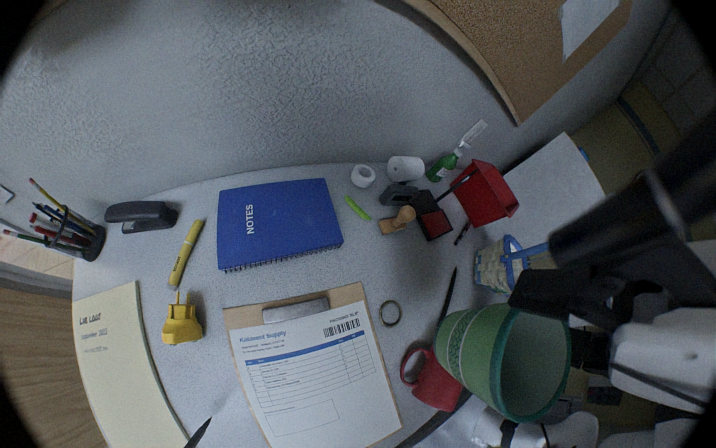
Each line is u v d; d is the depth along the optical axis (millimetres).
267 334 167
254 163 252
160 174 146
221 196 208
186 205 185
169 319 95
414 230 342
